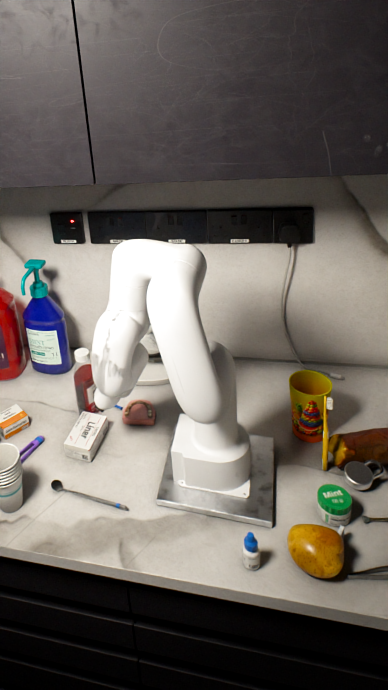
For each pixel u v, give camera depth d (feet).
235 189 4.093
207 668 3.347
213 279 4.411
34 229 4.719
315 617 2.920
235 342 4.563
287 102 2.698
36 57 2.977
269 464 3.488
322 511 3.103
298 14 2.547
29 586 3.420
